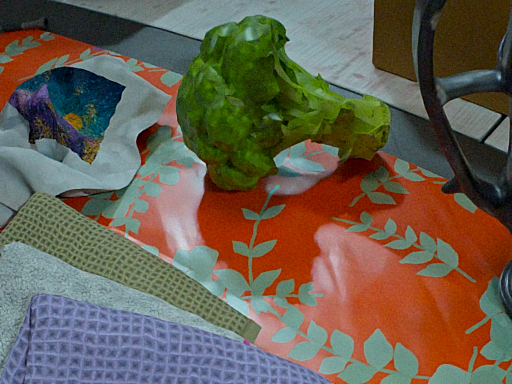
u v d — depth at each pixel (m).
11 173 0.518
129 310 0.386
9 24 0.756
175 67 0.668
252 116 0.450
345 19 0.700
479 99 0.586
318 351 0.452
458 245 0.496
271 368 0.386
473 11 0.516
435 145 0.564
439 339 0.450
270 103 0.489
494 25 0.514
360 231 0.509
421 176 0.541
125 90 0.577
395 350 0.448
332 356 0.449
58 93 0.576
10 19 0.788
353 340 0.455
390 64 0.621
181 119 0.486
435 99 0.308
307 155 0.565
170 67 0.669
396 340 0.452
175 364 0.363
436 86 0.307
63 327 0.344
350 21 0.697
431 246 0.497
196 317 0.407
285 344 0.457
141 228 0.531
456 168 0.348
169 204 0.545
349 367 0.444
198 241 0.518
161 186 0.559
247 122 0.451
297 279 0.489
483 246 0.494
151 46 0.699
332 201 0.531
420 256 0.491
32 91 0.577
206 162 0.499
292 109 0.493
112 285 0.397
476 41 0.538
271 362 0.388
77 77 0.565
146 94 0.581
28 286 0.379
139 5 0.764
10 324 0.371
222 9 0.735
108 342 0.350
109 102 0.577
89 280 0.392
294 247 0.506
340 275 0.488
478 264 0.484
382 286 0.479
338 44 0.669
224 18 0.722
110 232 0.459
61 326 0.343
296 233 0.514
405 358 0.444
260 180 0.552
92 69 0.563
